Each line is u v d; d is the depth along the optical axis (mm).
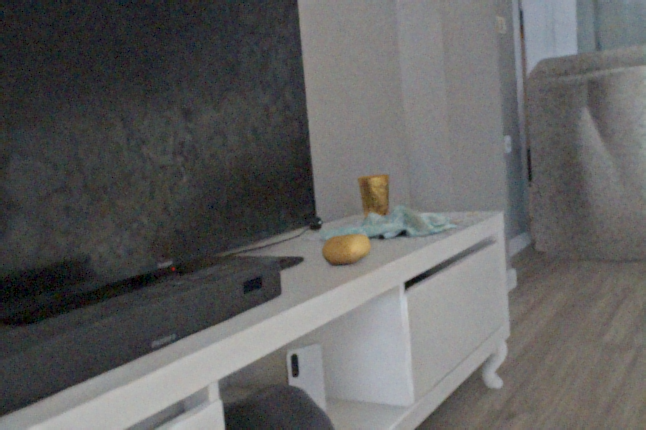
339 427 1396
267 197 1573
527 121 6866
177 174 1330
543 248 3726
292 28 1673
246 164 1511
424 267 1522
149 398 830
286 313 1074
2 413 724
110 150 1193
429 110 2594
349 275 1299
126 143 1223
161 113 1297
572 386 1961
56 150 1101
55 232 1096
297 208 1675
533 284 3185
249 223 1515
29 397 752
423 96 2598
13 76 1039
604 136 3459
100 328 837
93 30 1167
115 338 857
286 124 1643
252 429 1058
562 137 3587
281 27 1634
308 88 2081
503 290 1997
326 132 2163
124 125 1220
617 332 2400
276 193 1603
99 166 1172
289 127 1653
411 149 2646
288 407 1142
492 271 1921
